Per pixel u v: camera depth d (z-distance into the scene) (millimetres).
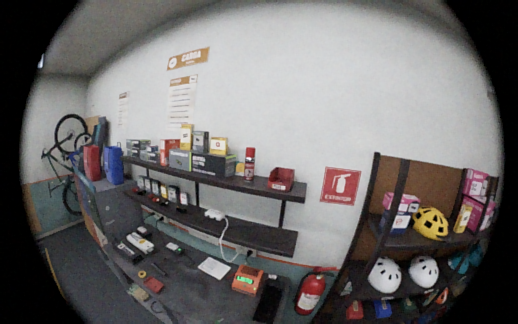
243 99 940
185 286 821
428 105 608
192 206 1122
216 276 966
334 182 849
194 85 1028
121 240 988
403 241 498
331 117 810
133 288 1016
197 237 1216
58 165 1443
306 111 845
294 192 722
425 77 582
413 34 542
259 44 860
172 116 1121
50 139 1219
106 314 642
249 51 885
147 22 968
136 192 1164
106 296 879
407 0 431
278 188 735
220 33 921
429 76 569
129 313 846
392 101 688
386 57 651
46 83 830
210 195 1106
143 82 1205
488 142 390
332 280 923
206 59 973
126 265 812
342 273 861
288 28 792
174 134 1138
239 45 897
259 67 883
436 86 561
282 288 890
